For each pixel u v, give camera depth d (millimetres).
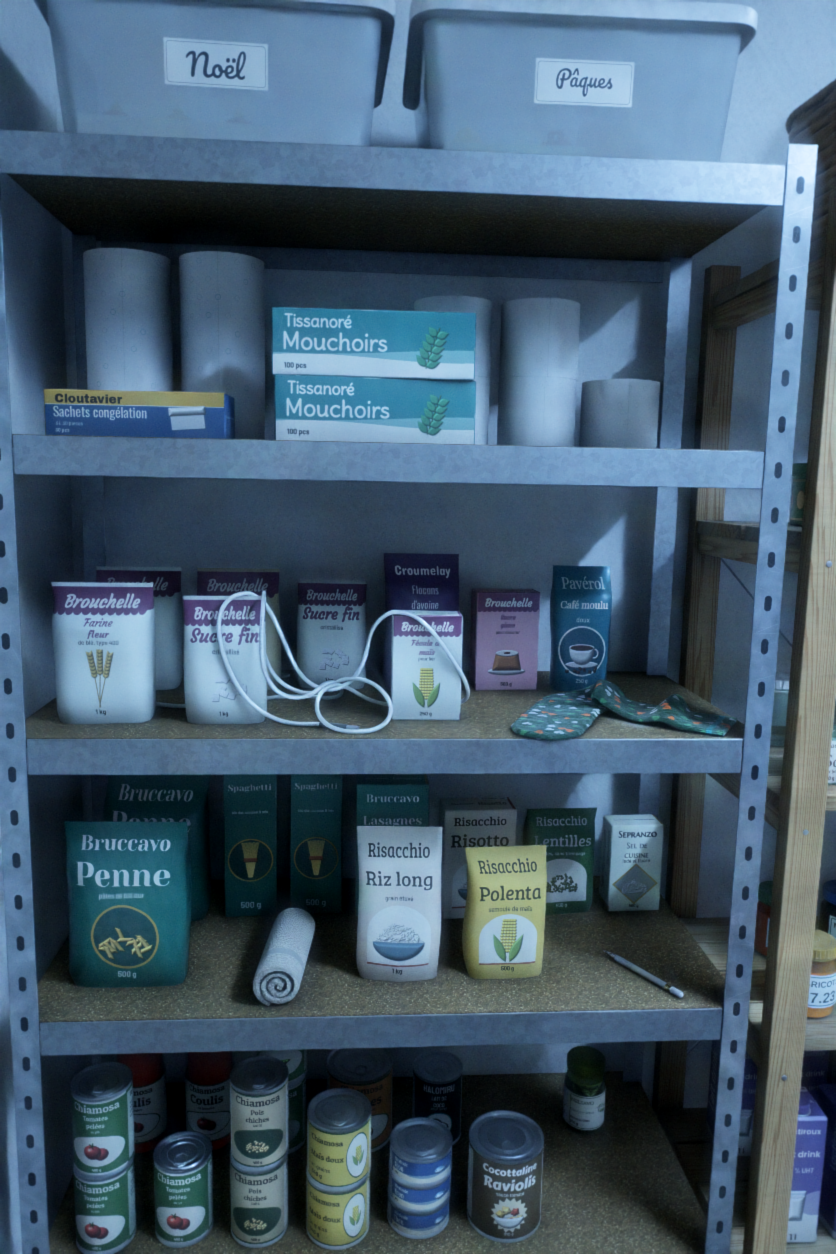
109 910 1141
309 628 1297
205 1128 1359
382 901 1175
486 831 1350
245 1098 1175
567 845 1371
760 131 1391
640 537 1473
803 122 1219
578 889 1386
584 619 1313
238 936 1300
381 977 1190
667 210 1129
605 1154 1386
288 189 1076
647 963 1248
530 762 1078
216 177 958
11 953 1069
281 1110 1194
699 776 1484
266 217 1192
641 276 1383
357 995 1156
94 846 1149
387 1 1009
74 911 1144
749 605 1502
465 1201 1290
